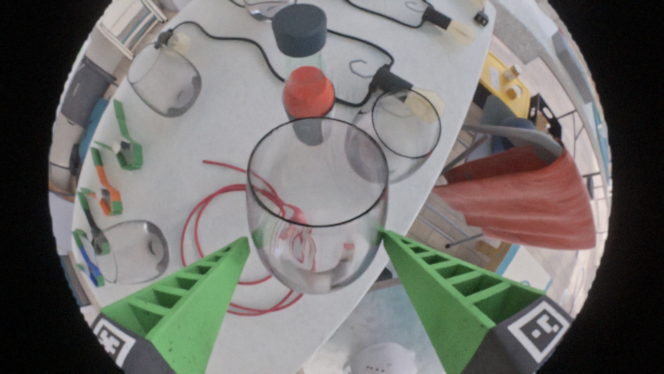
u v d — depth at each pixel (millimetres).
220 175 263
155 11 934
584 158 1114
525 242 463
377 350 397
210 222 256
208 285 61
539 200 296
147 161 261
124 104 271
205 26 290
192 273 69
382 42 291
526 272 698
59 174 732
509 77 844
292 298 249
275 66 281
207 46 285
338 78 281
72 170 822
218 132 269
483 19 293
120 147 240
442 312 51
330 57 285
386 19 298
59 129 568
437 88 285
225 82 277
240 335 239
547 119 900
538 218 339
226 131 269
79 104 769
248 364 233
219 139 268
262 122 272
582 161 1106
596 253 1002
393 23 298
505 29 402
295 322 245
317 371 407
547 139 218
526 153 327
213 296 63
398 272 92
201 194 259
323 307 248
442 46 296
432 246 989
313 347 241
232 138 268
